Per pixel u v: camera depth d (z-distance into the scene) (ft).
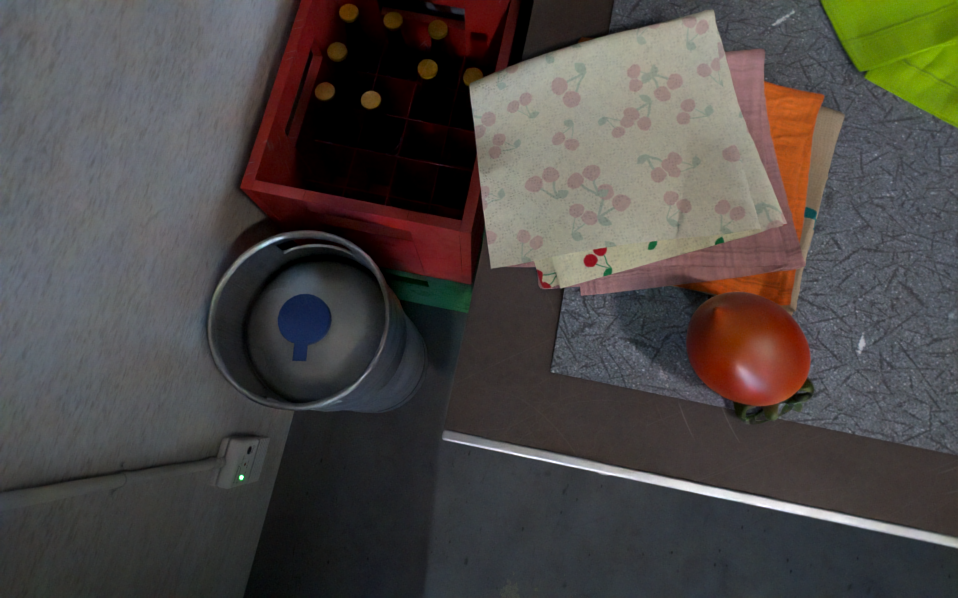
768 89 1.093
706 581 3.713
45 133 1.456
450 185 3.090
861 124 1.134
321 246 2.461
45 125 1.451
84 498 1.896
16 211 1.417
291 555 3.715
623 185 1.036
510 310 1.039
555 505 3.810
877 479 0.978
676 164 1.046
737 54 1.070
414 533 3.757
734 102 1.061
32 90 1.393
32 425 1.608
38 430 1.634
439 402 3.960
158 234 2.010
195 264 2.291
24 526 1.654
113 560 2.135
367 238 2.664
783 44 1.175
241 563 3.498
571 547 3.750
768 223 1.013
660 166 1.044
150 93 1.821
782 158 1.075
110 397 1.926
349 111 2.963
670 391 1.004
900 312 1.044
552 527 3.778
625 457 0.981
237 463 2.847
